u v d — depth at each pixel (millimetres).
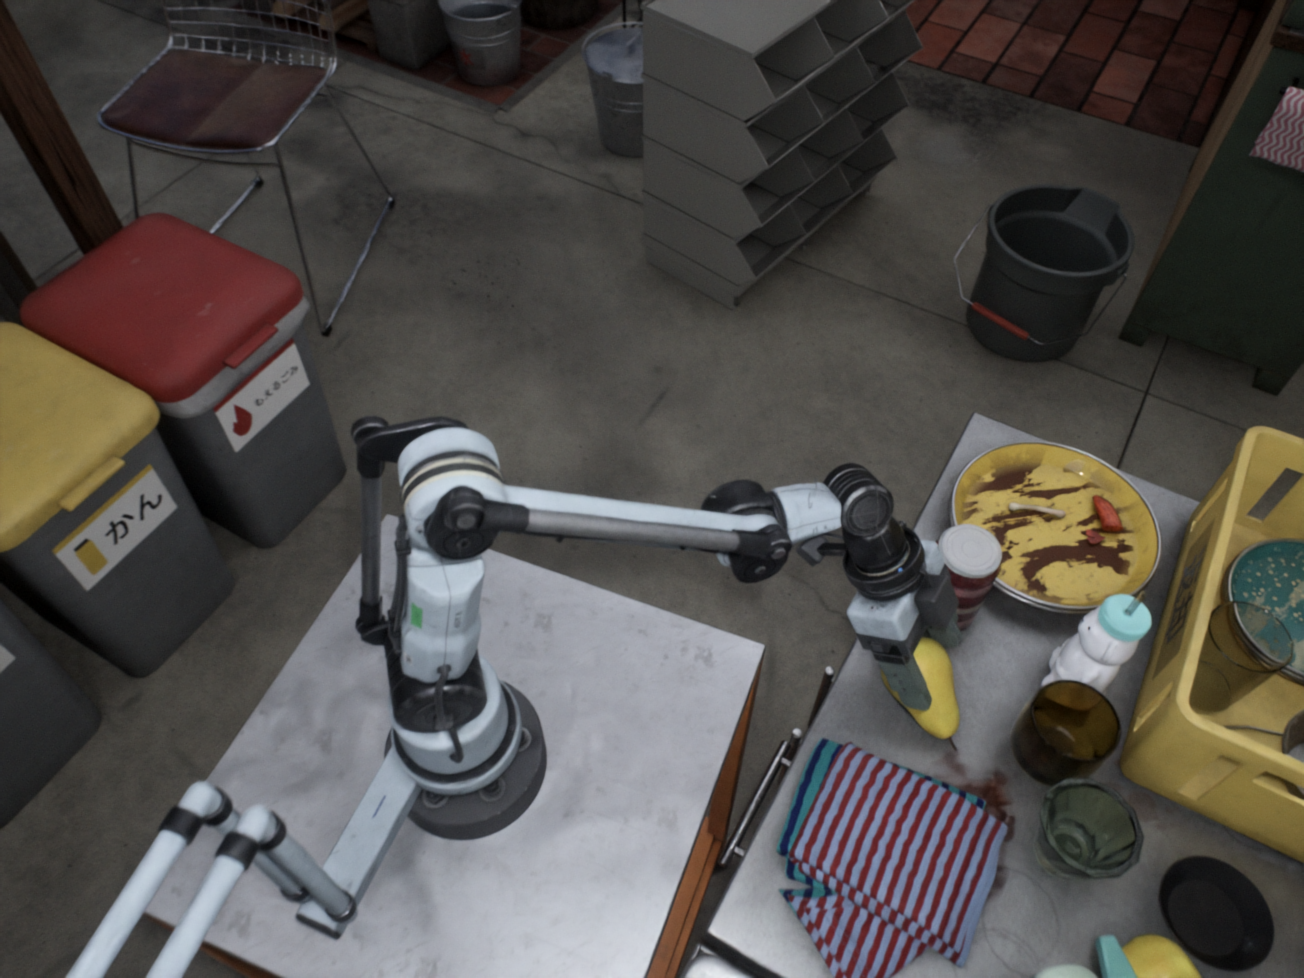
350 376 2370
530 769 968
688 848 968
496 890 944
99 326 1667
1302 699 954
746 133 2104
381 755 1023
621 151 2884
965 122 3008
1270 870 870
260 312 1710
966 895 830
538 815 987
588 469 2205
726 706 1057
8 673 1577
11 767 1675
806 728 1844
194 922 595
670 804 994
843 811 865
